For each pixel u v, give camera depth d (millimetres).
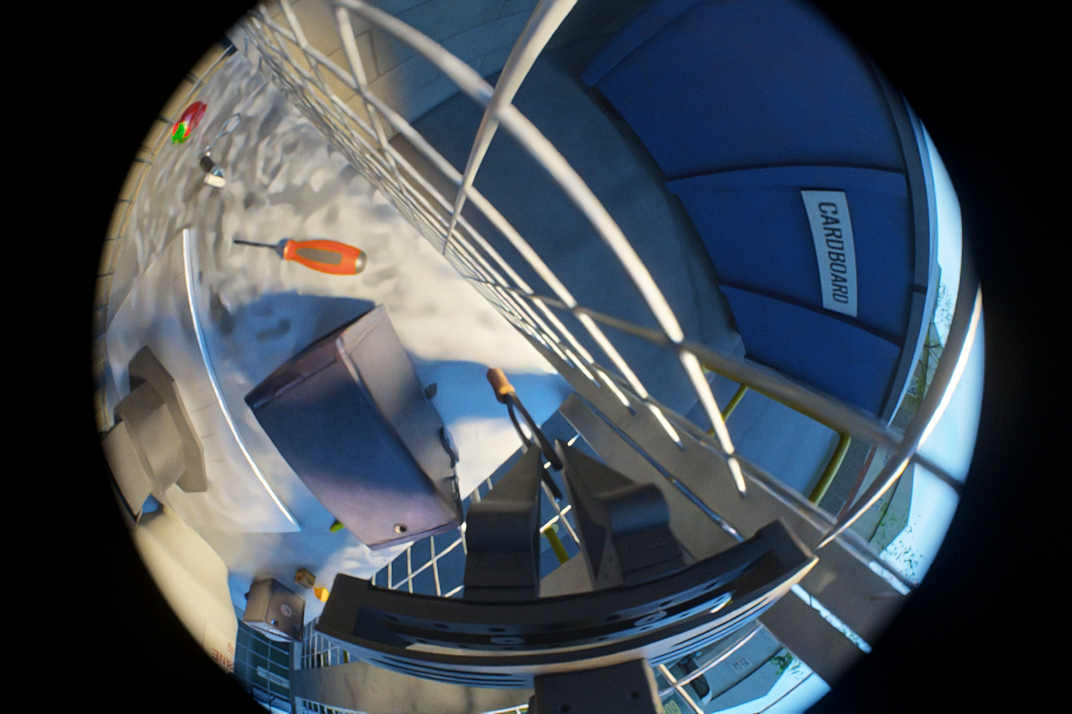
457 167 869
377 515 136
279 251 161
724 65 347
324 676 130
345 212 176
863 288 448
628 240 1166
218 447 157
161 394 100
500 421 271
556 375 277
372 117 84
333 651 1380
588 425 264
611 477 101
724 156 655
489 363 252
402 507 140
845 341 643
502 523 72
